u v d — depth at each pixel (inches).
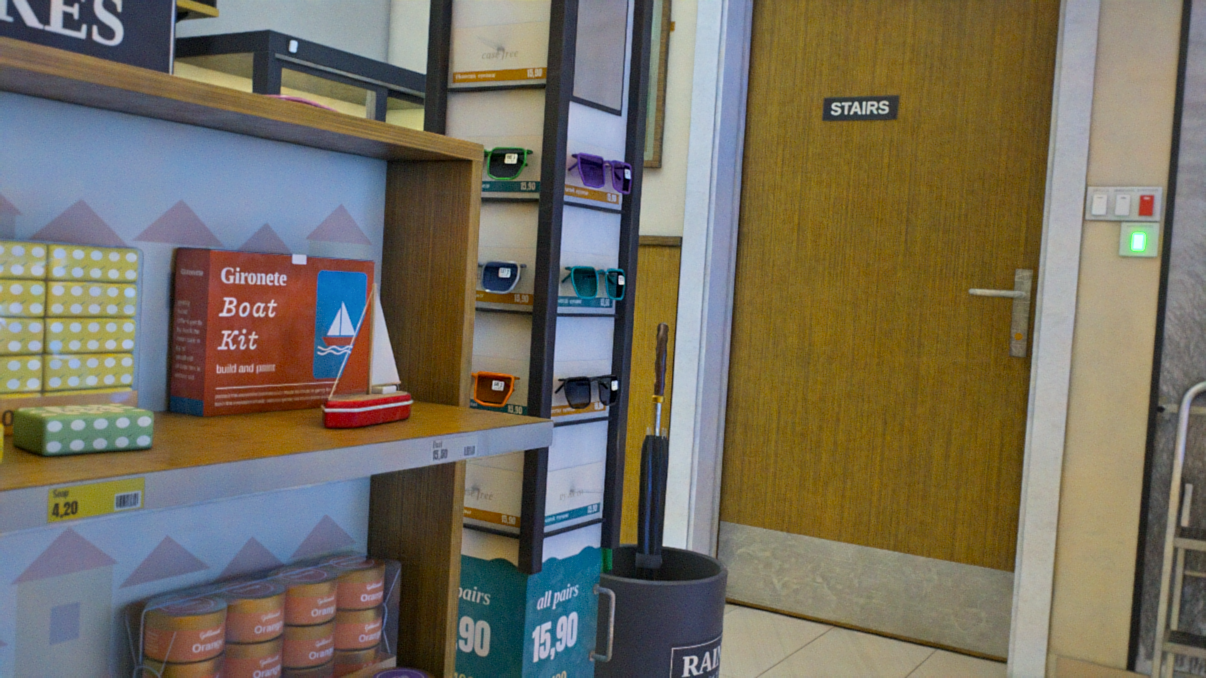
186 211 44.03
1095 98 114.21
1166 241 110.85
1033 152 123.17
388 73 137.03
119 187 41.47
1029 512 117.42
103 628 42.34
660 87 138.77
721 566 79.87
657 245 139.87
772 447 139.29
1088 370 114.79
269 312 44.88
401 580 53.15
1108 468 113.90
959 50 127.15
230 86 138.14
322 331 47.32
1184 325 110.23
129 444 34.22
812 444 136.60
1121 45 112.92
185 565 45.29
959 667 123.32
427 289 52.17
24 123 38.24
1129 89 112.58
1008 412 124.78
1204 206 109.24
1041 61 122.65
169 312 43.73
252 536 48.13
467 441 43.49
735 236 140.85
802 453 137.27
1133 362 112.63
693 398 137.45
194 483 32.76
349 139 45.68
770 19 138.89
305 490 50.53
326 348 47.59
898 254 130.95
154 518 43.88
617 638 74.79
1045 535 116.63
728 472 142.40
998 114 125.03
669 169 139.39
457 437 42.95
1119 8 112.98
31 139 38.49
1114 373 113.53
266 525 48.75
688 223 137.58
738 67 138.93
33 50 33.07
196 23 134.87
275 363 45.34
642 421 141.20
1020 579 117.99
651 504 83.08
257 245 47.14
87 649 41.83
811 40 136.18
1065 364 115.47
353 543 53.41
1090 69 113.98
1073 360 115.51
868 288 132.83
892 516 131.61
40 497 28.73
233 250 43.20
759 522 140.28
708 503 141.32
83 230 40.39
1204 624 109.58
